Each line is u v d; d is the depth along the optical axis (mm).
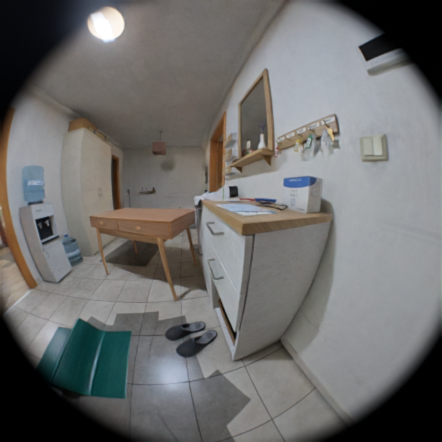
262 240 235
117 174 2574
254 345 411
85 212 1124
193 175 3687
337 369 154
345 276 275
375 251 191
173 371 319
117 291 801
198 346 477
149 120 1683
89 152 1055
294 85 340
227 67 756
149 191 3216
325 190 359
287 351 436
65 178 844
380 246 178
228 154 1130
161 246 788
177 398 177
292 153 485
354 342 160
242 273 242
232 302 313
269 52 358
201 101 1392
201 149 3560
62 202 889
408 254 99
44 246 440
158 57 497
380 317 122
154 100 1176
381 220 178
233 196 997
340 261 302
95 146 1156
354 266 250
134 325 544
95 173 1297
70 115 615
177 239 2262
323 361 228
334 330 252
